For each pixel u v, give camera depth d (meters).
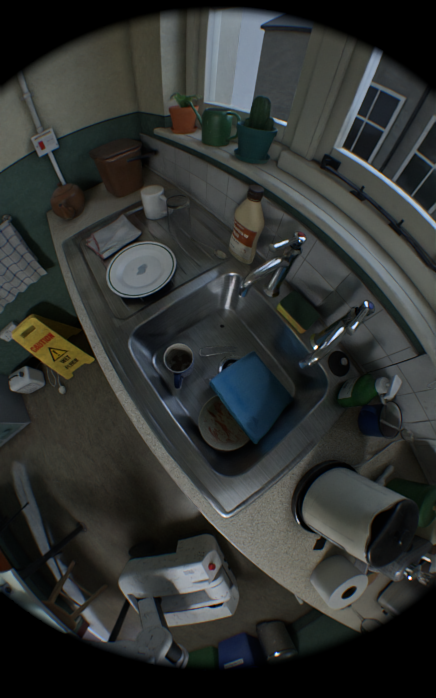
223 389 0.488
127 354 0.425
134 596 0.490
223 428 0.529
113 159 0.468
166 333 0.566
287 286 0.517
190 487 0.341
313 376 0.490
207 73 0.289
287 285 0.522
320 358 0.304
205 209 0.616
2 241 0.483
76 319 1.276
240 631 0.554
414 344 0.290
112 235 0.546
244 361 0.562
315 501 0.281
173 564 0.624
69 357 1.125
